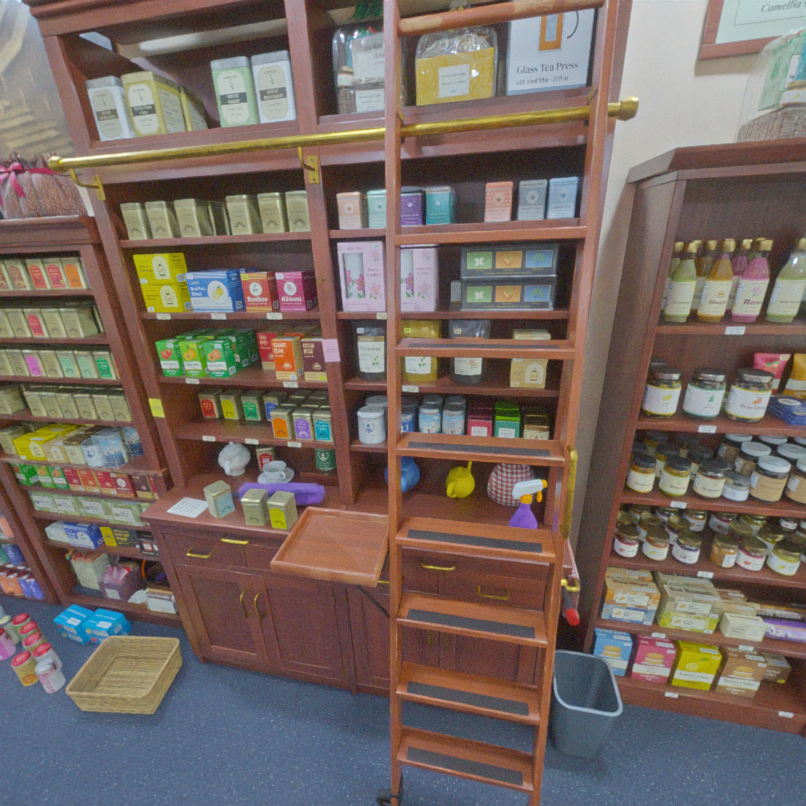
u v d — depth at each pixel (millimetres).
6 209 1297
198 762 1504
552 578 1022
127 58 1330
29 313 1507
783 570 1280
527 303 1132
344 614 1492
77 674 1691
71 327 1490
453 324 1241
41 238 1317
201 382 1446
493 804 1359
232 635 1699
